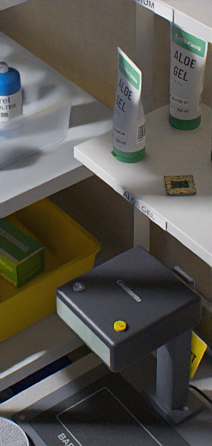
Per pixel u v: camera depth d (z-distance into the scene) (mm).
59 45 1750
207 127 1362
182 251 1633
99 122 1563
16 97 1503
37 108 1609
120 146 1294
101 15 1598
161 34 1473
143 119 1272
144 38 1421
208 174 1273
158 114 1397
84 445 1458
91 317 1291
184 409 1491
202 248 1156
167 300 1308
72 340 1651
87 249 1713
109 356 1264
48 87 1662
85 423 1492
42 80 1682
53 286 1657
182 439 1456
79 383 1560
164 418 1492
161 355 1461
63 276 1659
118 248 1822
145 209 1233
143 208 1236
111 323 1279
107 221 1823
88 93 1637
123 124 1273
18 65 1730
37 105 1617
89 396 1534
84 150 1336
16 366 1606
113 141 1304
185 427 1476
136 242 1625
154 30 1485
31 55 1756
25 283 1763
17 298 1613
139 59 1434
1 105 1504
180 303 1301
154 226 1683
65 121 1572
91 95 1632
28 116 1591
